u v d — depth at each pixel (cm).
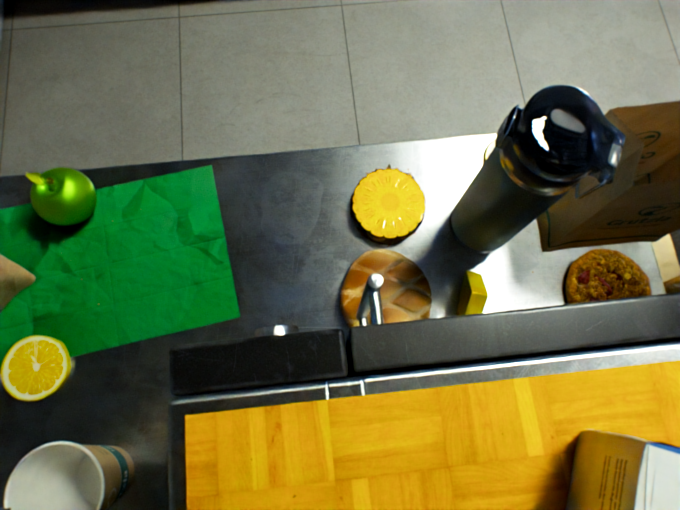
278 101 169.9
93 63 172.6
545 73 174.8
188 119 167.4
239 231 62.6
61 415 56.3
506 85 173.2
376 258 58.7
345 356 30.5
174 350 30.3
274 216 63.2
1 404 56.5
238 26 177.8
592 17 181.6
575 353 30.6
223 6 180.0
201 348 30.3
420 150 66.1
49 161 162.3
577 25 180.6
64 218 57.6
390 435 28.9
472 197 52.3
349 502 27.9
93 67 172.1
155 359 58.2
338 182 64.6
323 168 65.1
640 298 31.7
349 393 29.6
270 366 30.1
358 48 176.2
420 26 179.2
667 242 91.8
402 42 177.2
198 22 177.9
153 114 167.6
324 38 177.1
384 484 28.2
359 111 169.4
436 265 61.9
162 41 175.5
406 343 30.6
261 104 169.4
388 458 28.5
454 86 172.7
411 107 170.2
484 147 66.4
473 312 55.9
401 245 62.5
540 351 30.7
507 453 28.7
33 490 47.3
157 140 165.0
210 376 29.9
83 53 173.6
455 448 28.8
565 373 30.0
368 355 30.4
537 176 40.5
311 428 28.9
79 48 174.1
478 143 66.5
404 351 30.5
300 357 30.3
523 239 63.0
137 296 60.1
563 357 30.4
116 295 60.1
